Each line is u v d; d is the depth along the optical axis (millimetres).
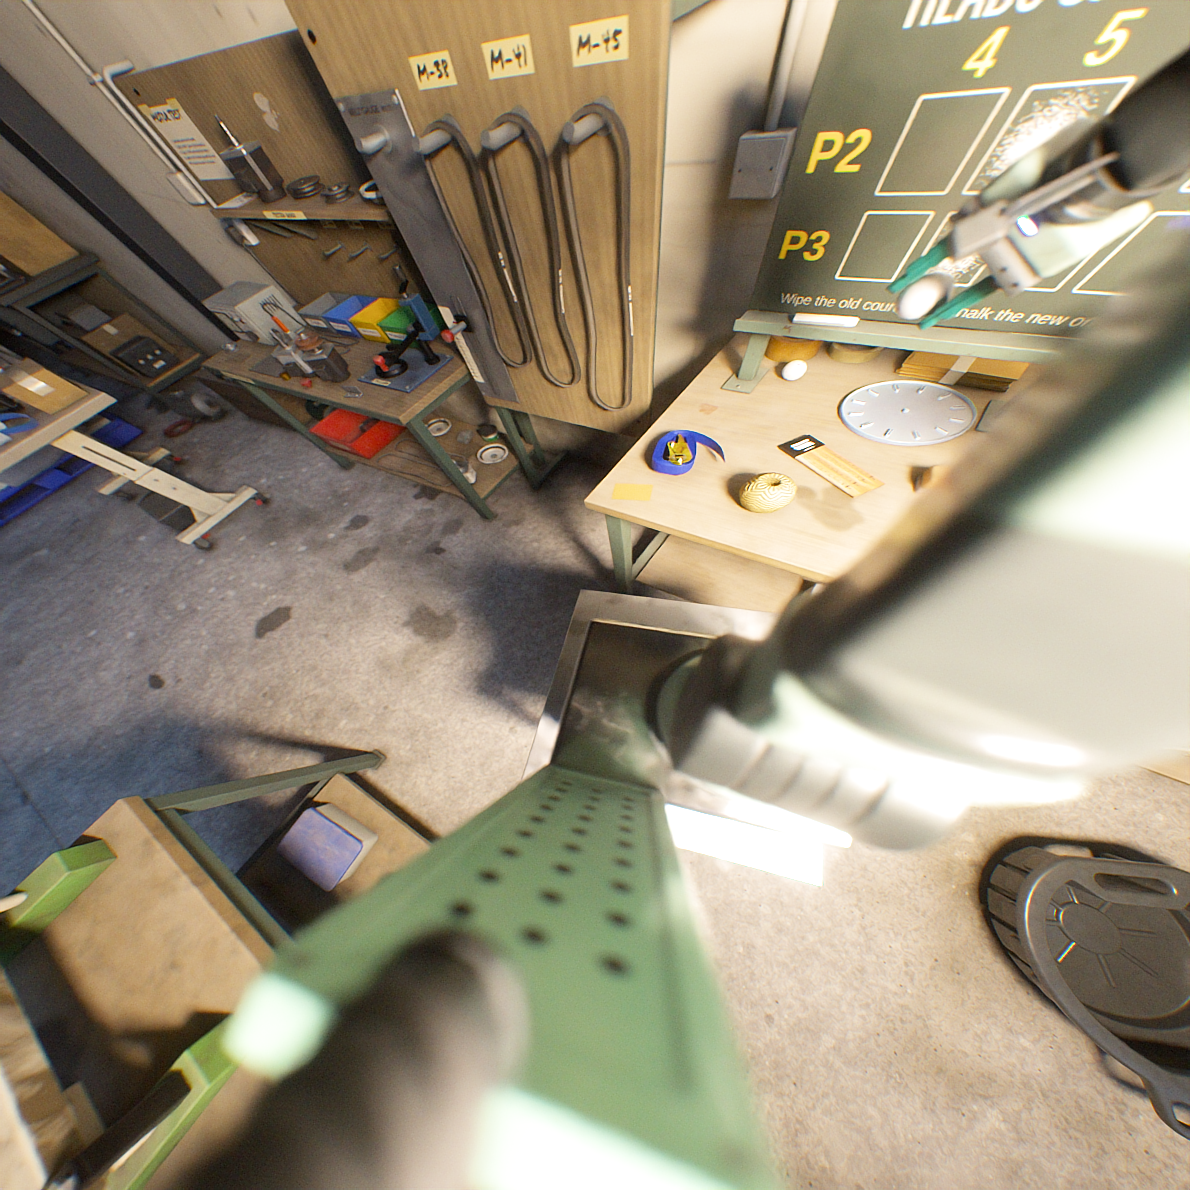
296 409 2217
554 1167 63
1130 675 76
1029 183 249
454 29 476
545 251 684
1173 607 67
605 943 118
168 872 575
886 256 501
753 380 766
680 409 767
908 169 427
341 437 1874
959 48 350
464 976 72
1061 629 78
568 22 429
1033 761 94
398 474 1694
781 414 716
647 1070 80
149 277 2058
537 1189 62
